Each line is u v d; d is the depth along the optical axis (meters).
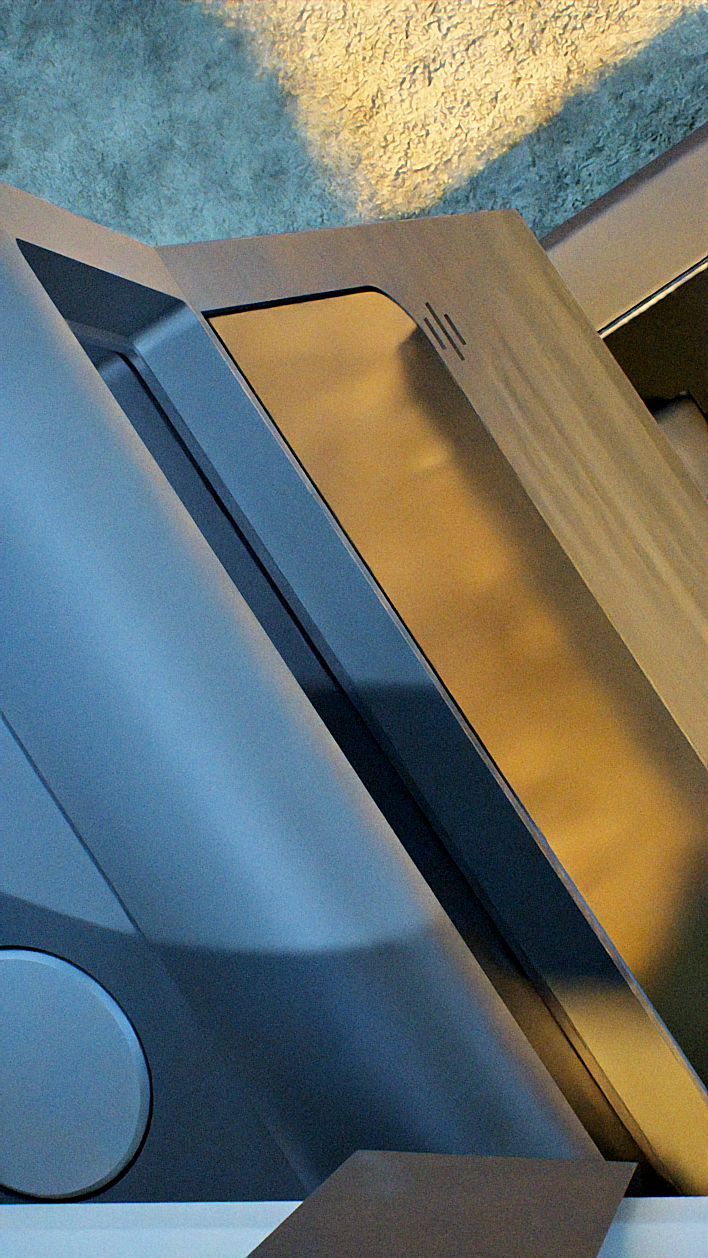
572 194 0.302
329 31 0.307
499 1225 0.114
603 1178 0.125
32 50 0.318
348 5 0.306
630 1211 0.125
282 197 0.311
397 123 0.306
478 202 0.305
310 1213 0.115
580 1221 0.115
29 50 0.318
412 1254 0.108
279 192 0.311
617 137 0.300
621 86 0.299
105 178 0.317
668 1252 0.120
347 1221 0.114
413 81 0.305
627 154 0.300
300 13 0.308
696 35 0.296
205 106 0.312
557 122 0.301
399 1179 0.124
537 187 0.303
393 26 0.305
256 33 0.310
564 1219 0.115
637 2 0.297
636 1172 0.131
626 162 0.300
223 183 0.313
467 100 0.304
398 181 0.307
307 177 0.310
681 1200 0.127
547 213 0.303
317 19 0.307
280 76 0.309
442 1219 0.115
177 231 0.315
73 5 0.316
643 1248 0.120
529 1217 0.116
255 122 0.311
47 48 0.317
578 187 0.302
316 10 0.307
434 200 0.306
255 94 0.311
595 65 0.299
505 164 0.303
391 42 0.305
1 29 0.318
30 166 0.320
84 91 0.316
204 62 0.312
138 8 0.313
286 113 0.310
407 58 0.305
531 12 0.300
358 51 0.307
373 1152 0.130
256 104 0.311
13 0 0.318
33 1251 0.121
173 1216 0.125
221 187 0.313
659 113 0.298
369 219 0.309
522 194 0.303
